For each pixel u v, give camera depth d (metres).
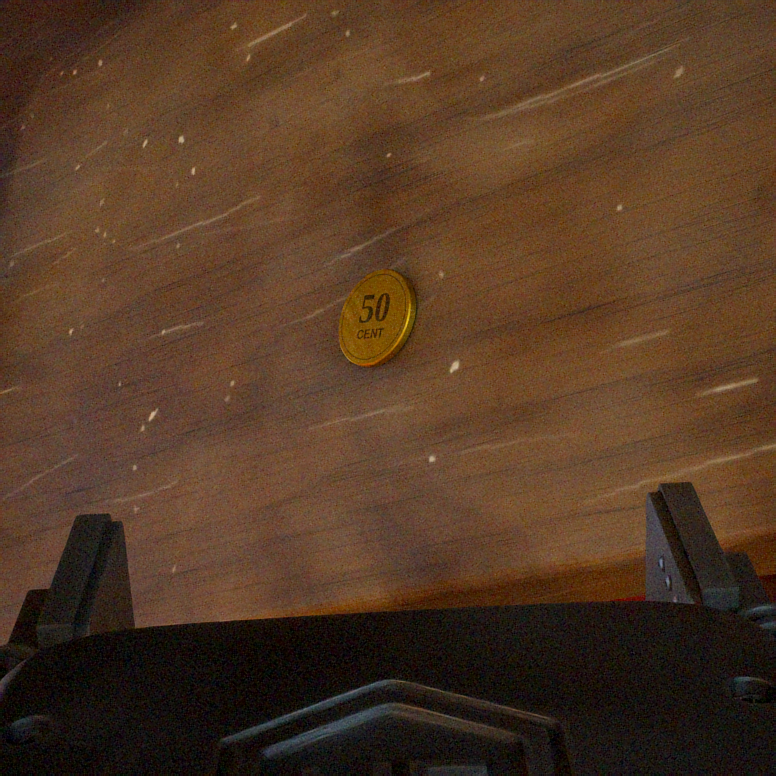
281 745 0.185
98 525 0.268
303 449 0.417
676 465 0.339
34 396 0.507
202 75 0.493
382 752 0.184
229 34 0.489
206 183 0.476
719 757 0.181
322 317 0.426
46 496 0.488
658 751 0.181
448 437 0.384
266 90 0.469
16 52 0.574
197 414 0.450
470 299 0.392
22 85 0.565
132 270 0.490
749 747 0.183
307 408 0.420
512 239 0.388
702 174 0.355
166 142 0.496
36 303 0.520
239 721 0.190
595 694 0.192
